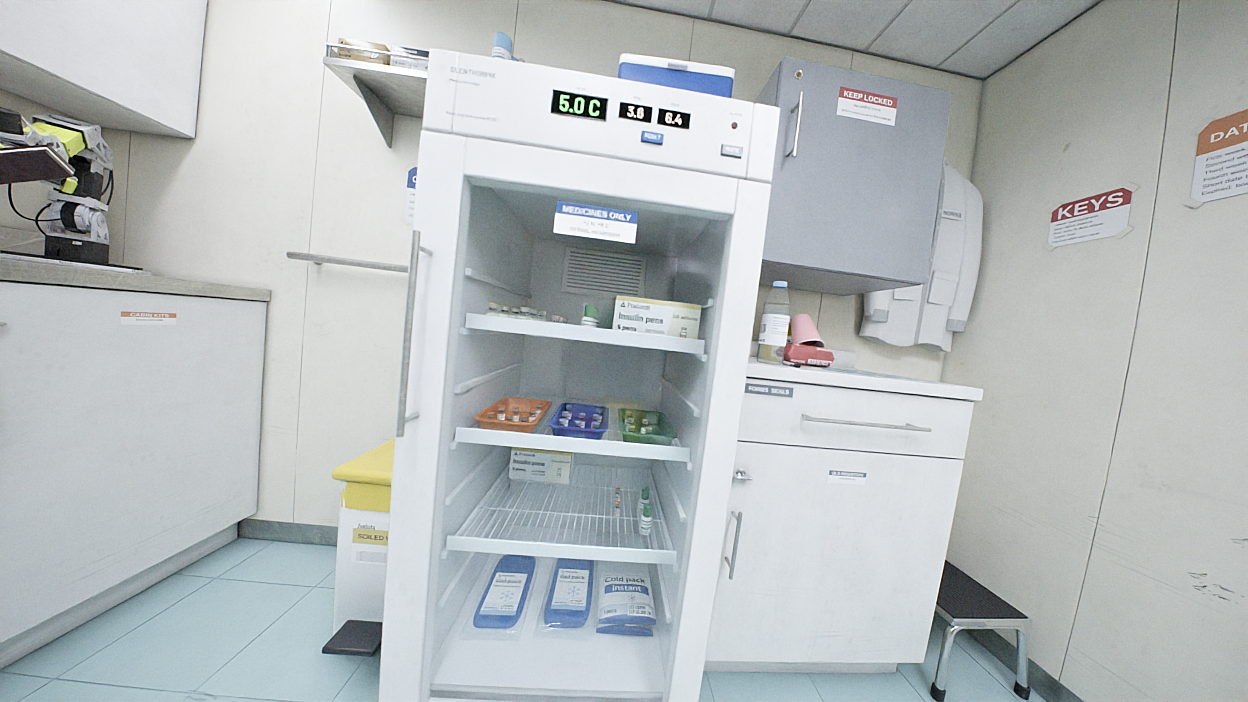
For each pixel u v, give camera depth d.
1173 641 0.632
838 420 0.700
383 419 1.088
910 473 0.762
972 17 0.957
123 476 0.744
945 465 0.768
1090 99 0.868
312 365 1.063
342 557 0.736
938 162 0.839
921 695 0.807
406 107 0.992
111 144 0.984
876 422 0.749
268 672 0.699
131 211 0.999
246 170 1.017
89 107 0.857
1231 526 0.587
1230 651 0.563
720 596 0.746
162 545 0.827
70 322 0.643
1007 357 1.012
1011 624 0.814
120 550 0.747
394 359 1.080
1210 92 0.663
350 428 1.082
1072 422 0.844
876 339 1.189
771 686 0.802
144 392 0.769
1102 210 0.826
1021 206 1.016
